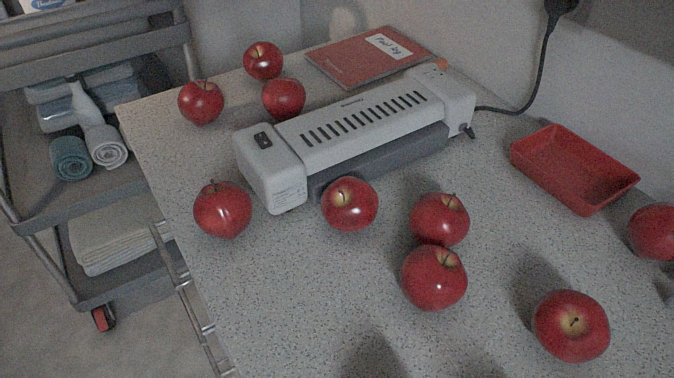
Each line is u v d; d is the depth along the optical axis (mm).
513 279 551
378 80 861
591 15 627
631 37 592
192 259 572
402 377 468
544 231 604
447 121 697
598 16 619
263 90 739
